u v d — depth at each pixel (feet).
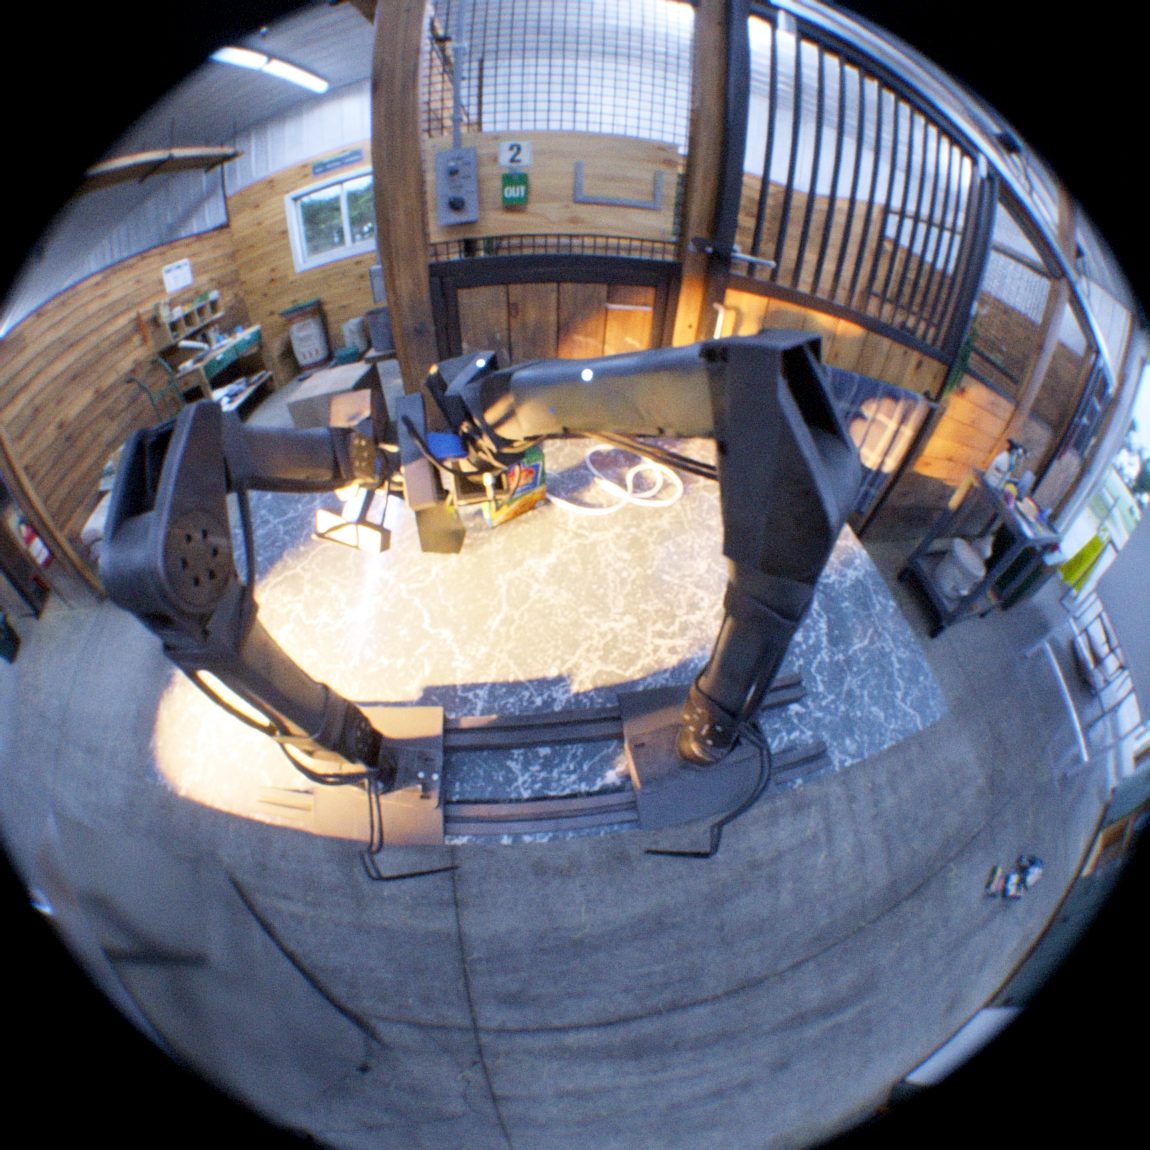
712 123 1.450
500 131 1.538
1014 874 1.627
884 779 3.474
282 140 4.202
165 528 0.389
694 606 2.137
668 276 2.766
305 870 2.748
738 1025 1.730
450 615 2.058
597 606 2.125
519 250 10.447
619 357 0.686
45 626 3.632
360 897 2.690
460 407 1.134
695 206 2.154
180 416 0.414
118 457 3.093
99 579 4.445
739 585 0.747
